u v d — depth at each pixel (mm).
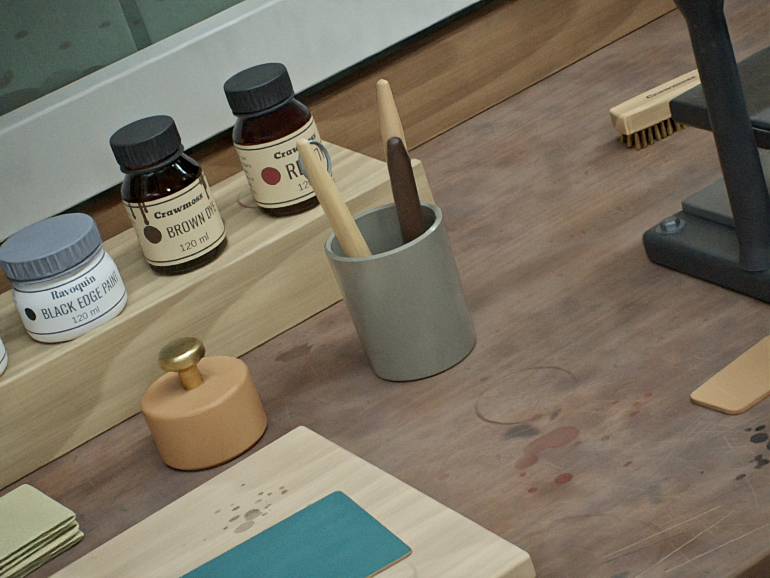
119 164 1242
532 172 1364
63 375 1183
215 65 1354
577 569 934
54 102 1307
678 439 1007
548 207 1305
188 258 1252
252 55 1366
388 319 1126
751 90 1128
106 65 1351
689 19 1036
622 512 964
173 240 1246
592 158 1354
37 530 1084
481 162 1407
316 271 1257
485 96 1489
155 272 1276
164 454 1136
